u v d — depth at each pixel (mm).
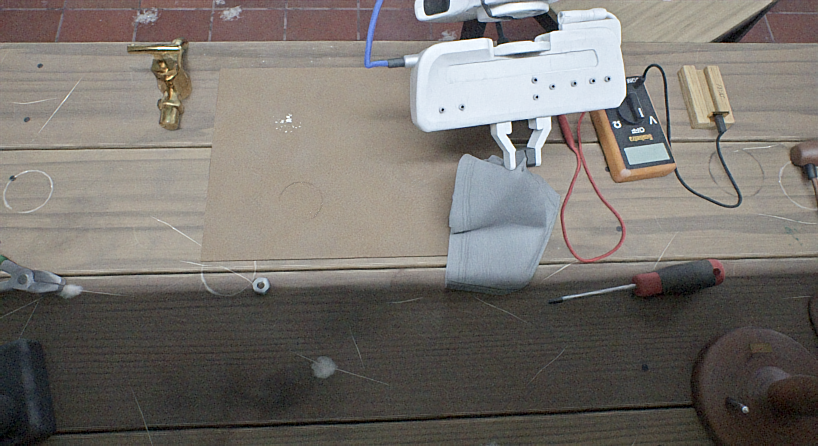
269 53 677
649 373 557
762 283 599
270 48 680
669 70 698
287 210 599
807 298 595
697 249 610
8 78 647
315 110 646
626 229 615
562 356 559
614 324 574
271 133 632
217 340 549
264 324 557
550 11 850
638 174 613
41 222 585
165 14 1742
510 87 456
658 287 568
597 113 643
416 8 480
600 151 650
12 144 616
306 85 658
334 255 583
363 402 534
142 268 572
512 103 460
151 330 549
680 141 665
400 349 554
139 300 559
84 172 608
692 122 665
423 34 1761
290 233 589
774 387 509
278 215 596
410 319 566
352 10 1783
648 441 533
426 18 477
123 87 650
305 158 623
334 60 678
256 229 589
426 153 632
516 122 658
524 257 573
